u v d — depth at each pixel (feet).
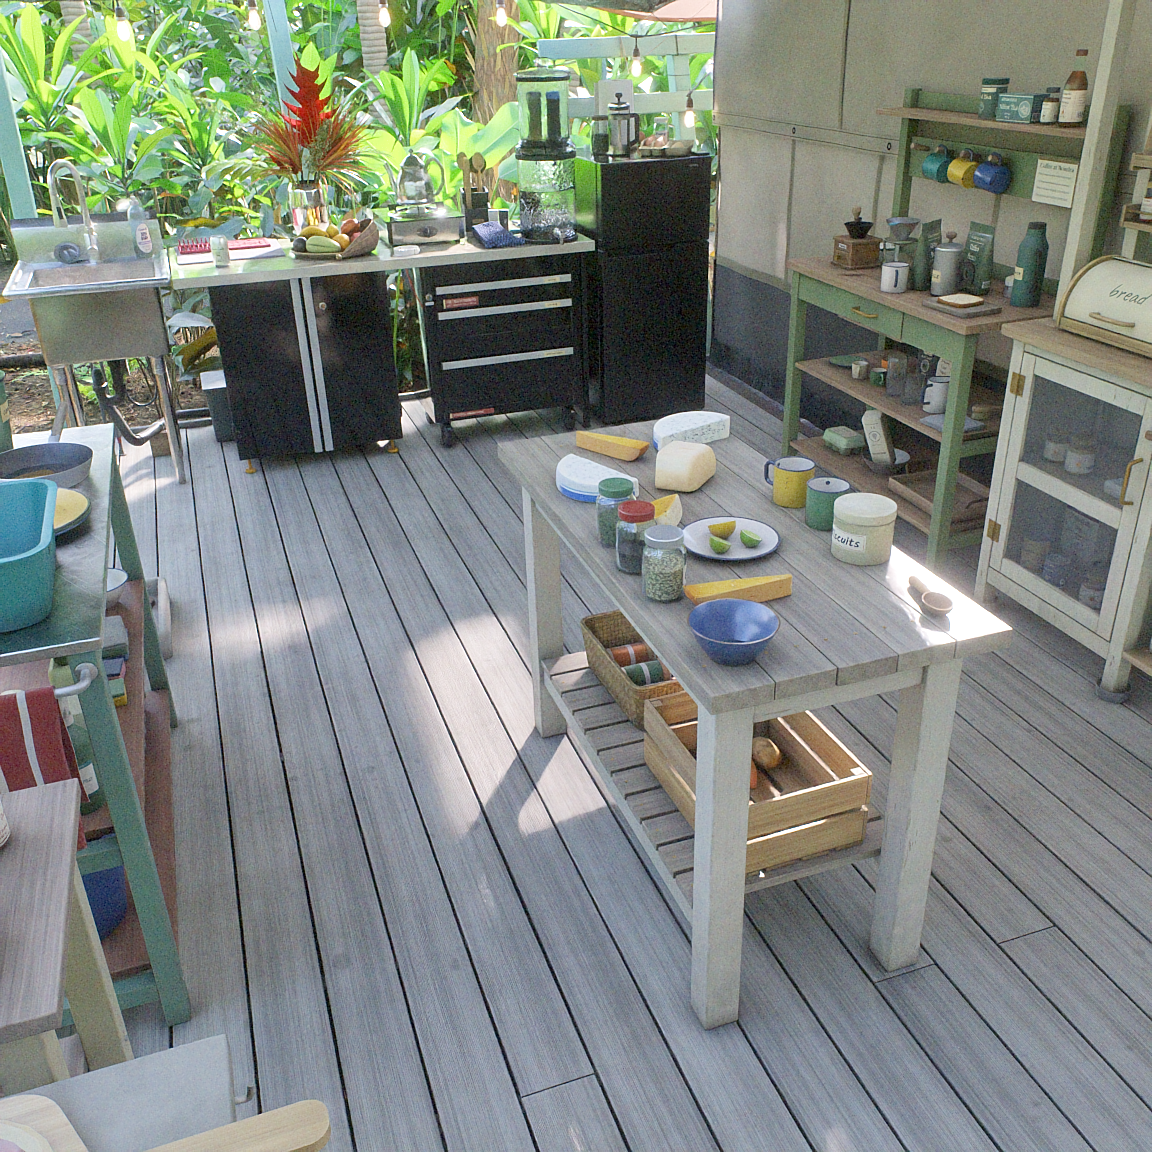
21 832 4.502
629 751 8.096
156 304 14.042
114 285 13.545
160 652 9.632
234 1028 7.004
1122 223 10.016
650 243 15.686
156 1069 3.629
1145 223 9.863
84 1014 5.081
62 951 3.931
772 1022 6.933
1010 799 8.793
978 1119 6.322
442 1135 6.324
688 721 8.416
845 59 14.381
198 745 9.729
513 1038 6.872
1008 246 12.256
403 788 9.106
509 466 8.542
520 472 8.256
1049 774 9.064
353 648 11.145
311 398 15.092
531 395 16.232
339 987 7.268
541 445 8.717
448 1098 6.510
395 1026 6.978
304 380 15.058
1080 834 8.411
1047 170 11.192
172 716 9.923
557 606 9.138
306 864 8.324
